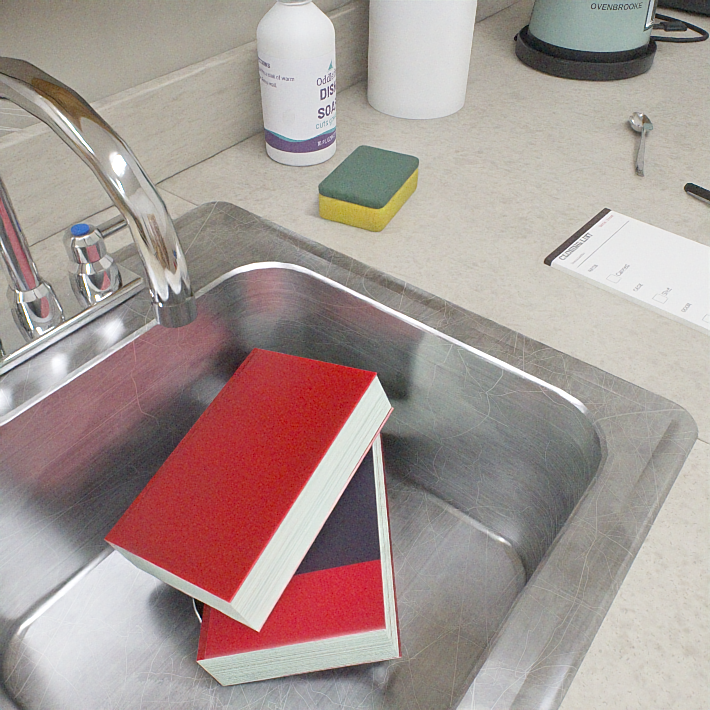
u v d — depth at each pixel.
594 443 0.442
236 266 0.563
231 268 0.561
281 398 0.539
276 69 0.631
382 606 0.444
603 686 0.322
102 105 0.584
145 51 0.612
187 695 0.480
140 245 0.324
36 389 0.458
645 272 0.557
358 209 0.597
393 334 0.533
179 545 0.471
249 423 0.532
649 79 0.872
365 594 0.453
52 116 0.310
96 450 0.512
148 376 0.526
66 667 0.493
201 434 0.542
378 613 0.441
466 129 0.763
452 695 0.481
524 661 0.328
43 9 0.526
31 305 0.473
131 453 0.544
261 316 0.597
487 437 0.525
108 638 0.509
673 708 0.316
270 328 0.607
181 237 0.594
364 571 0.465
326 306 0.566
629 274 0.555
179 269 0.335
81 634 0.511
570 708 0.315
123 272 0.534
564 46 0.861
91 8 0.556
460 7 0.710
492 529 0.575
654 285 0.545
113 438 0.521
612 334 0.508
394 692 0.482
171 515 0.493
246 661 0.458
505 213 0.633
